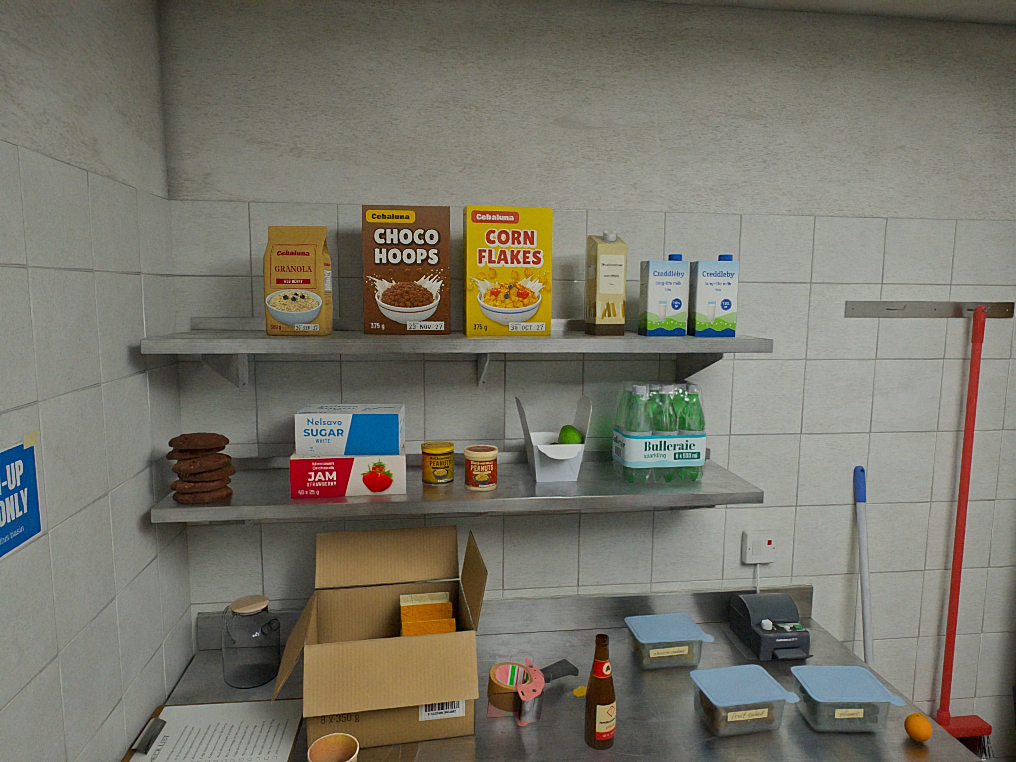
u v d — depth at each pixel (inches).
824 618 74.75
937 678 77.57
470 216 56.40
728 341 56.80
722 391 69.86
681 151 66.30
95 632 46.70
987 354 73.12
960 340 72.49
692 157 66.51
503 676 59.17
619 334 59.89
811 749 52.37
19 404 38.06
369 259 57.35
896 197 69.69
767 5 64.70
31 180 39.38
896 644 76.33
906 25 67.50
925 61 68.22
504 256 57.34
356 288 63.95
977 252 71.43
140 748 50.90
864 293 70.44
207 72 60.11
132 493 52.80
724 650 66.79
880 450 72.98
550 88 63.98
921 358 72.21
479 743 52.70
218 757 50.59
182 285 61.98
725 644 67.93
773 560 71.78
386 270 57.54
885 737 53.87
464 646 52.00
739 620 68.52
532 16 62.95
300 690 59.45
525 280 57.95
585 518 69.76
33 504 39.17
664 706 57.64
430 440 66.77
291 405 64.57
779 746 52.68
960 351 72.66
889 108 68.38
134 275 53.44
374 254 57.31
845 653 66.44
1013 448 74.99
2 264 36.73
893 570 75.05
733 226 67.78
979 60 68.92
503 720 55.56
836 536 73.64
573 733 54.00
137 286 53.99
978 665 78.09
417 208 57.09
